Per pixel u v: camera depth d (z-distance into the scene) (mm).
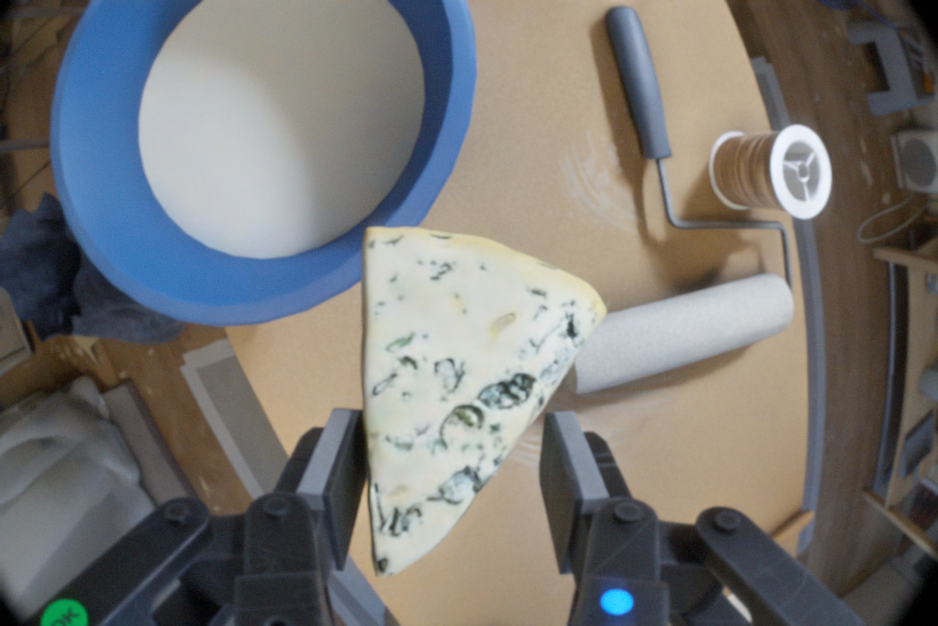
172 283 213
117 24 185
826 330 1293
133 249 215
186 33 236
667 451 466
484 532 471
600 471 99
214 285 225
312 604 52
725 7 363
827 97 1110
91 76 188
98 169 210
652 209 406
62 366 1124
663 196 380
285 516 75
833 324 1291
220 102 250
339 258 217
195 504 74
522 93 376
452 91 193
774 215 416
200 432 1203
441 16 189
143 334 838
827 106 1117
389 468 103
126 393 1110
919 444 1259
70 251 814
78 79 179
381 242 126
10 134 936
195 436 1205
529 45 366
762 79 1087
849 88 1105
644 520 75
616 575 63
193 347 1147
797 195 326
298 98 254
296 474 95
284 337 408
